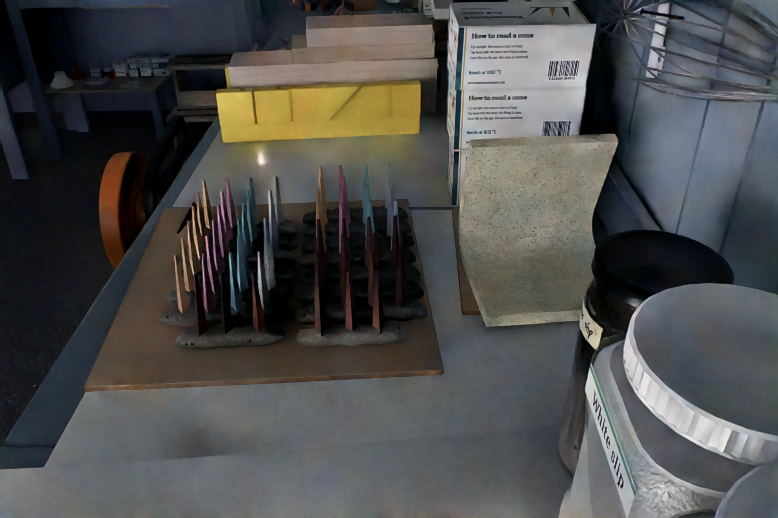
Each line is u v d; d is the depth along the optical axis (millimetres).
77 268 2617
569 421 474
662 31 680
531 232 739
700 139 607
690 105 628
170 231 807
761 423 270
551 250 731
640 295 383
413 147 1035
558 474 496
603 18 900
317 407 562
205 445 527
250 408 561
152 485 486
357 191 908
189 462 505
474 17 757
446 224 825
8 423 1910
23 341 2231
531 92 794
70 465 510
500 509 471
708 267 405
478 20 749
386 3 1970
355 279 704
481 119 810
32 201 3123
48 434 539
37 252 2725
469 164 668
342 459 510
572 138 661
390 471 500
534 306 645
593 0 946
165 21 3608
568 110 807
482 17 757
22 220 2963
